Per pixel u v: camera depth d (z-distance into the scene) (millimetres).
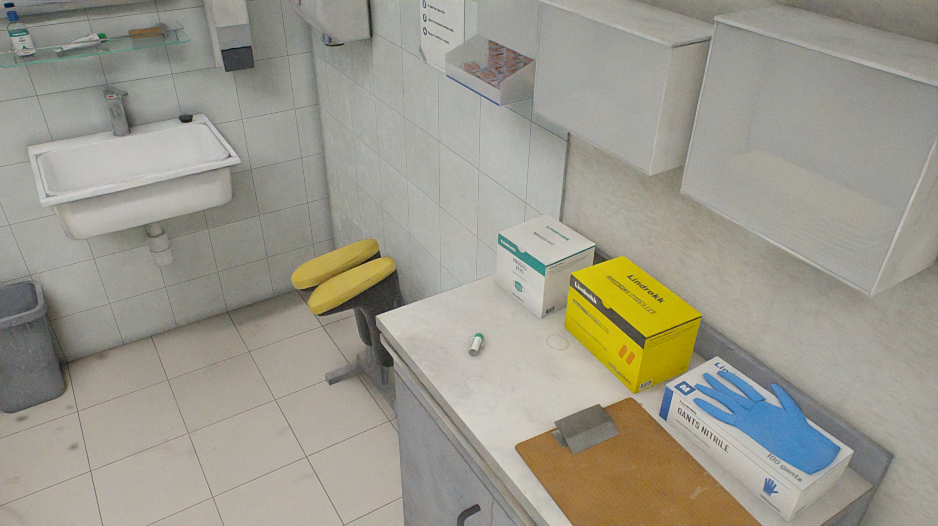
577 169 1411
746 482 999
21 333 2234
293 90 2552
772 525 952
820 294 1011
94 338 2607
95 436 2300
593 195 1391
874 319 949
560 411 1124
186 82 2337
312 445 2280
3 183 2190
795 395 1082
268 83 2489
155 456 2234
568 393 1158
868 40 785
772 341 1111
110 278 2527
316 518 2050
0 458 2220
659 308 1148
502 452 1052
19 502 2083
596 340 1216
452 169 1857
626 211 1320
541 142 1476
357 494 2122
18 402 2366
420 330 1290
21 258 2329
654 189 1239
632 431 1086
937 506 951
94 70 2173
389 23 1923
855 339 983
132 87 2255
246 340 2713
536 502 978
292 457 2237
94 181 2243
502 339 1271
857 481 1015
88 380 2518
